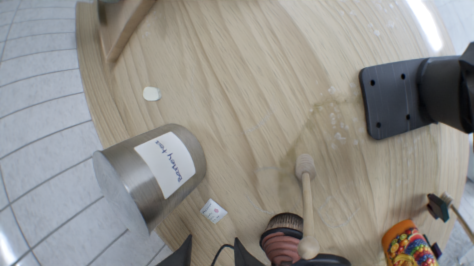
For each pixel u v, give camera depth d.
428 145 0.101
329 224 0.175
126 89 0.221
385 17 0.084
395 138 0.119
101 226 0.151
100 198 0.171
